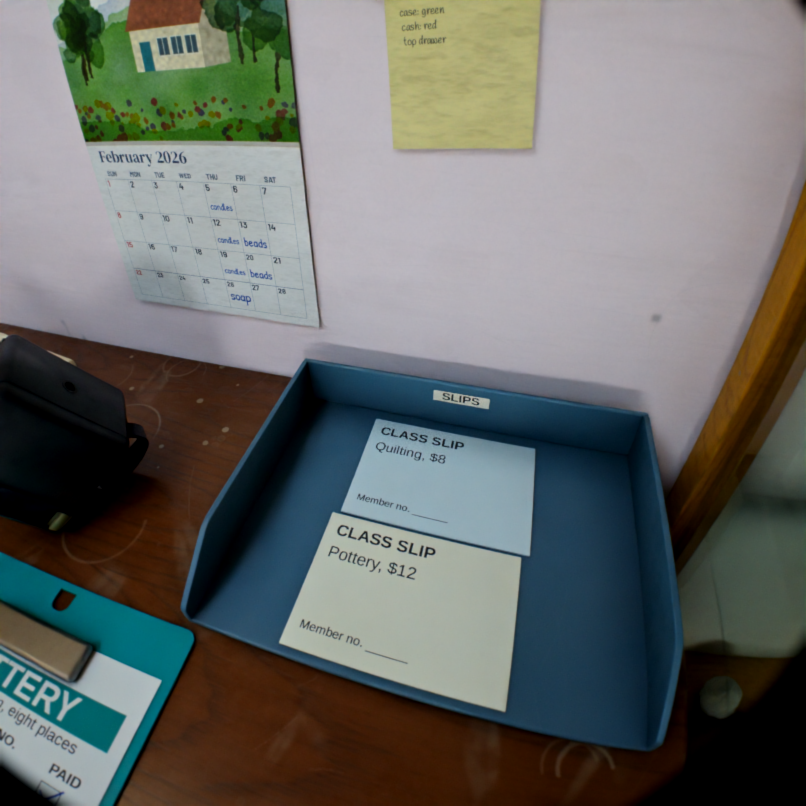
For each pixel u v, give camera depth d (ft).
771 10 0.772
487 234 1.240
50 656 0.960
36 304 2.072
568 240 1.180
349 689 0.936
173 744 0.856
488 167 1.146
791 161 0.908
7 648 0.978
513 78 1.007
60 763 0.799
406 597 1.069
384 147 1.200
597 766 0.768
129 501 1.356
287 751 0.845
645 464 1.168
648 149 1.006
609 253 1.163
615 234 1.133
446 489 1.300
